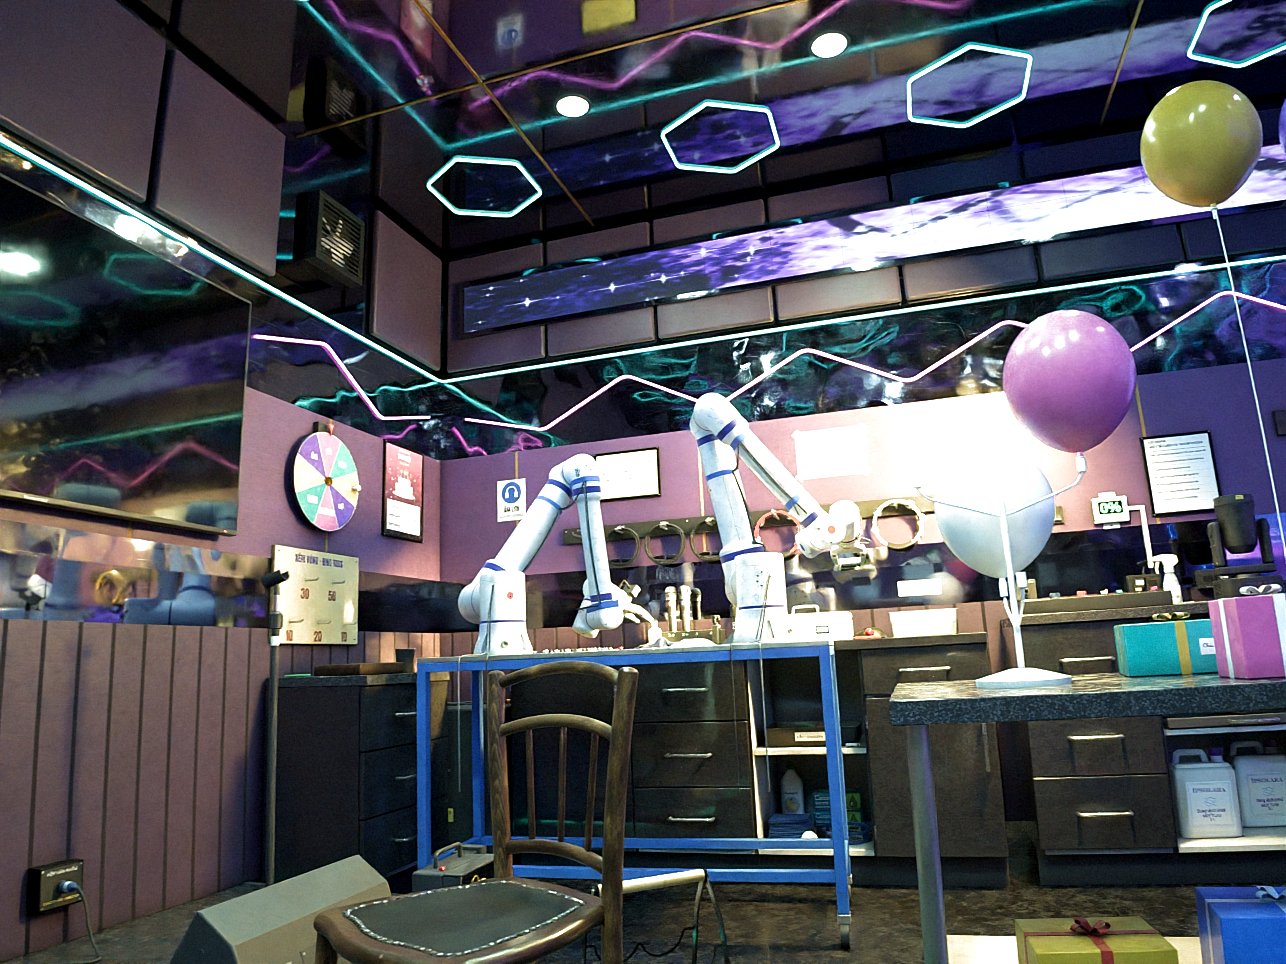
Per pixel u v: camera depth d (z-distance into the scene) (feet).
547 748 10.569
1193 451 10.450
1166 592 8.859
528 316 13.709
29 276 6.992
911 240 11.977
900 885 9.238
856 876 9.399
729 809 9.749
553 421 13.341
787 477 9.190
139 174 8.385
